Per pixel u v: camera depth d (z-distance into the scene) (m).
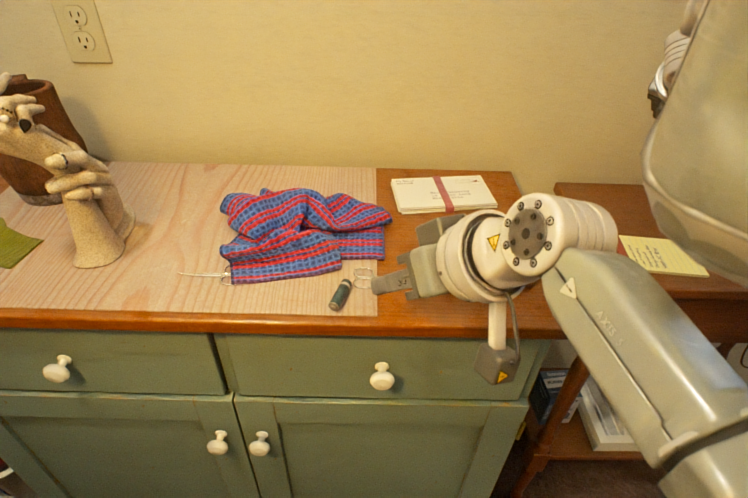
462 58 0.787
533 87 0.818
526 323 0.591
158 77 0.809
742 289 0.684
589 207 0.284
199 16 0.747
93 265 0.642
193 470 0.876
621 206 0.846
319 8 0.739
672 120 0.167
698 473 0.181
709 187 0.155
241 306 0.598
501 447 0.799
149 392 0.710
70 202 0.590
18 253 0.661
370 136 0.879
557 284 0.264
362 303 0.608
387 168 0.886
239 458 0.828
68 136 0.728
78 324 0.585
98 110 0.847
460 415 0.736
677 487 0.196
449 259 0.338
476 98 0.831
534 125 0.863
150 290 0.616
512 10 0.739
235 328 0.588
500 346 0.347
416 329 0.588
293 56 0.786
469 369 0.669
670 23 0.749
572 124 0.861
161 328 0.589
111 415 0.742
